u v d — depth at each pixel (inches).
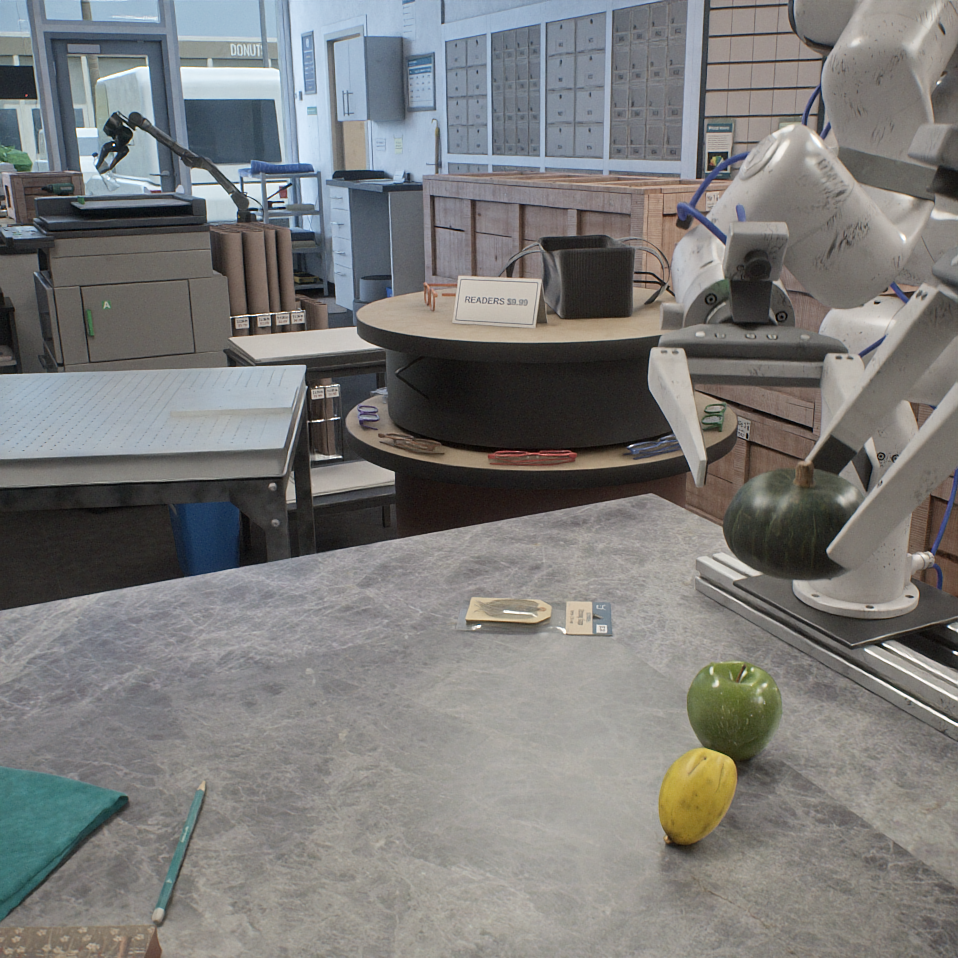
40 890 31.71
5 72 340.31
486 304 72.41
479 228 196.13
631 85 198.64
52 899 31.33
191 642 47.06
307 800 35.67
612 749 38.29
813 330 124.01
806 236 30.98
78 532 154.01
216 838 33.85
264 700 41.97
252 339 136.92
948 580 117.50
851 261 31.21
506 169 247.02
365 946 29.29
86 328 152.34
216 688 42.94
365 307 80.35
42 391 98.09
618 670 43.82
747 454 137.26
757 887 31.31
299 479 109.13
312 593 51.82
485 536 58.68
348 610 49.92
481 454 70.99
